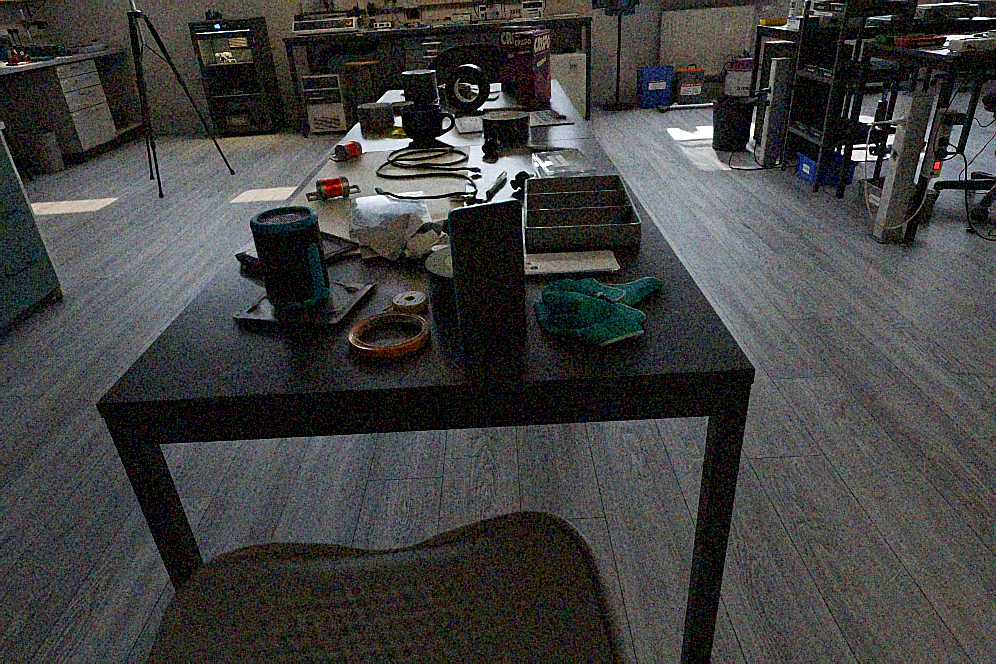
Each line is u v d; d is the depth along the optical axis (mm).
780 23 4151
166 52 4204
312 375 696
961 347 2050
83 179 4845
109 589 1409
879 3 3113
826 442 1689
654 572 1358
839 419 1769
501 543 809
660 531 1456
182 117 6295
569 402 676
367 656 703
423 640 715
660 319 758
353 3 5818
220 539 1519
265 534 1524
